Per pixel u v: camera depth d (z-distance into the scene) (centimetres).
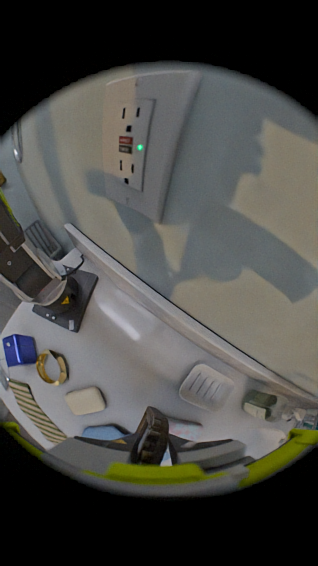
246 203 5.7
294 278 6.6
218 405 20.9
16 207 47.3
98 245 24.1
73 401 15.1
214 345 20.2
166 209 9.3
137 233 13.7
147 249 14.9
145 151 5.7
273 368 18.3
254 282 9.2
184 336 27.4
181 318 20.9
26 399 11.5
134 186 8.3
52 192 19.6
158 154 5.6
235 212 6.5
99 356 22.8
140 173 7.1
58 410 14.1
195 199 7.4
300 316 7.9
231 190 5.7
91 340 23.8
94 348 23.3
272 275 7.7
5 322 31.9
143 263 18.1
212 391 23.0
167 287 19.1
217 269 10.8
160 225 10.9
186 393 22.0
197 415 20.3
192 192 7.1
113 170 8.0
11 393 9.8
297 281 6.5
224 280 11.2
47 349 18.8
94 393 17.3
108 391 19.9
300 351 10.4
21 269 10.6
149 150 5.6
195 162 5.5
